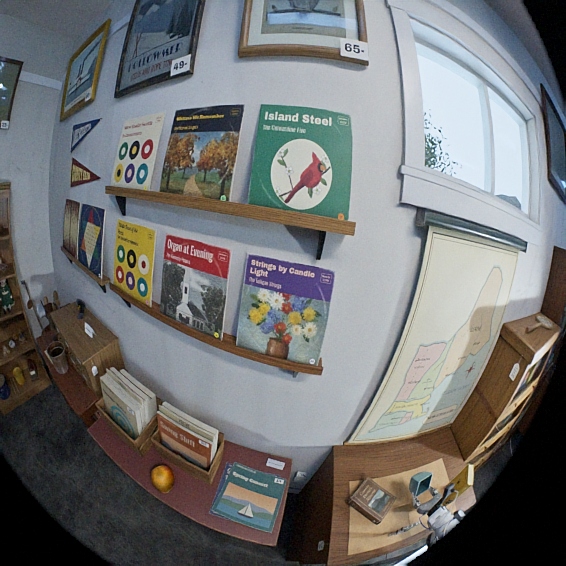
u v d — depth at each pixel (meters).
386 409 0.543
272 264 0.639
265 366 0.693
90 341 0.778
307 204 0.548
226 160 0.616
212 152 0.631
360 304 0.579
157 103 0.718
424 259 0.483
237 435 0.791
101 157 0.855
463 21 0.273
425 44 0.461
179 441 0.597
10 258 0.733
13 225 0.785
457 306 0.441
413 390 0.504
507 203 0.381
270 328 0.624
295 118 0.573
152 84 0.706
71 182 0.990
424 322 0.490
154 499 0.506
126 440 0.535
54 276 1.327
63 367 0.656
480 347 0.384
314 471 0.697
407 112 0.464
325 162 0.543
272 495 0.485
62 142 1.047
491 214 0.373
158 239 0.768
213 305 0.678
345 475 0.459
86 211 0.923
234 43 0.608
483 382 0.334
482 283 0.394
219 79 0.636
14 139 0.675
